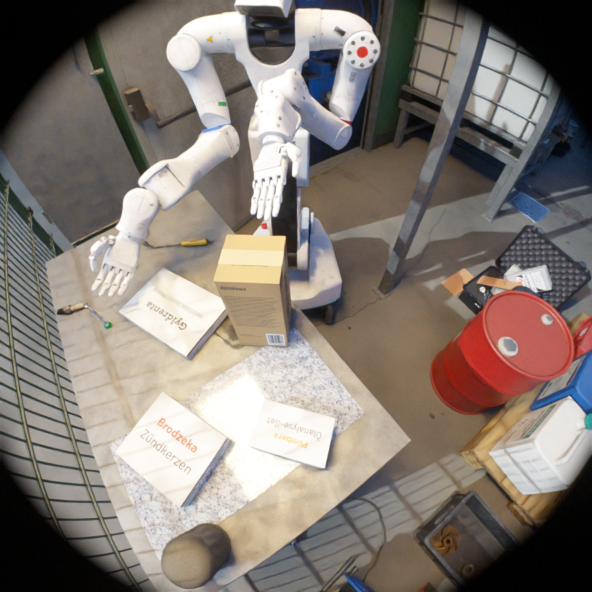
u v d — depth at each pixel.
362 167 2.612
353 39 0.654
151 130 1.276
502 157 1.992
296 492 0.557
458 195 2.381
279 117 0.615
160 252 0.923
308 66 2.986
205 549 0.404
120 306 0.811
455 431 1.378
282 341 0.702
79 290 0.847
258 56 0.710
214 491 0.557
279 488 0.562
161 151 1.376
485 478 1.248
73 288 0.852
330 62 4.000
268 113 0.614
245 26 0.643
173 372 0.702
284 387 0.675
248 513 0.536
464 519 1.152
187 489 0.519
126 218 0.659
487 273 1.767
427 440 1.362
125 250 0.702
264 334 0.677
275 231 1.230
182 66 0.704
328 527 1.175
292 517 0.532
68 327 0.775
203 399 0.662
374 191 2.415
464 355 1.195
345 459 0.589
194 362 0.715
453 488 1.236
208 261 0.896
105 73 1.210
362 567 1.080
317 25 0.635
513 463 1.055
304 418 0.578
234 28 0.644
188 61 0.696
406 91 2.335
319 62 2.914
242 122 1.664
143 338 0.754
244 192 2.014
